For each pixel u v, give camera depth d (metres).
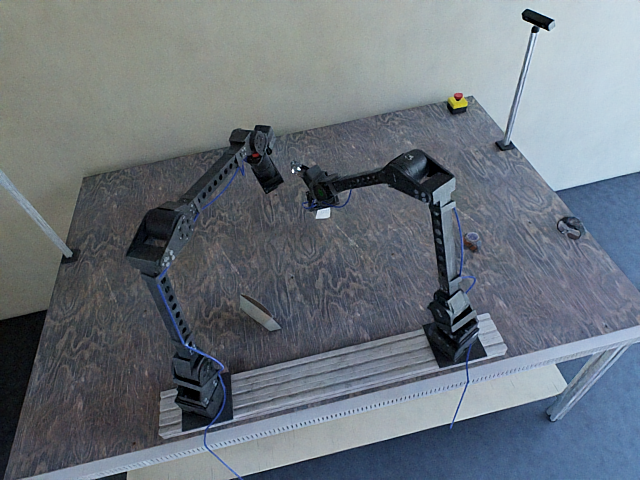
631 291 1.309
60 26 1.553
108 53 1.655
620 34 2.080
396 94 2.062
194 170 1.926
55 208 2.122
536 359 1.205
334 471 1.902
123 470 1.162
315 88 1.949
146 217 0.878
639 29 2.081
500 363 1.208
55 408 1.253
